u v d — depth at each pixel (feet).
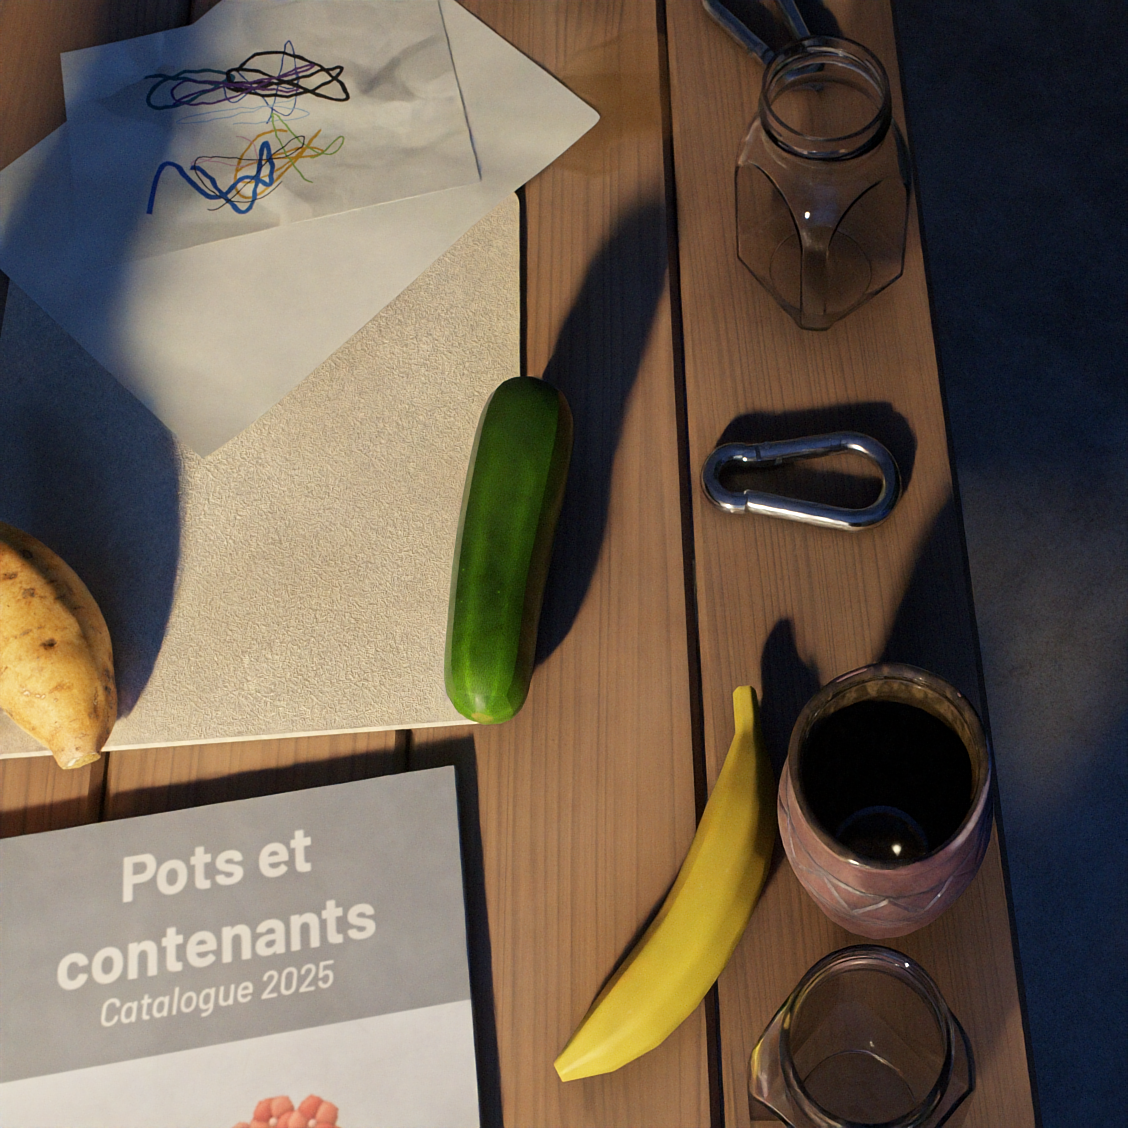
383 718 2.215
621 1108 2.022
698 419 2.444
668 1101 2.028
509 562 2.161
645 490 2.390
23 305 2.477
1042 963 4.693
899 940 2.122
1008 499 5.332
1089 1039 4.606
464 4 2.775
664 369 2.479
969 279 5.697
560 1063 1.979
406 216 2.565
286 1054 2.010
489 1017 2.064
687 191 2.623
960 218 5.807
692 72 2.728
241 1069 2.001
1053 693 5.048
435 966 2.061
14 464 2.362
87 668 2.109
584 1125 2.012
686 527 2.376
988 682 5.057
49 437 2.382
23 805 2.161
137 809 2.164
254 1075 1.998
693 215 2.603
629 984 1.984
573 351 2.488
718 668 2.275
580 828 2.172
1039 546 5.263
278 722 2.208
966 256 5.738
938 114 6.005
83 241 2.523
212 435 2.380
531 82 2.703
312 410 2.415
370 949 2.068
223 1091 1.989
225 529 2.328
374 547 2.324
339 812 2.142
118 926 2.070
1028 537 5.275
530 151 2.639
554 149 2.643
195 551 2.312
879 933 1.977
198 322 2.471
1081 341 5.602
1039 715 5.016
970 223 5.799
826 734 2.042
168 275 2.505
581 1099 2.025
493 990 2.078
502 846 2.158
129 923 2.072
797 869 1.950
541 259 2.558
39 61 2.694
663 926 2.010
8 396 2.409
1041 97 6.055
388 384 2.438
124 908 2.080
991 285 5.689
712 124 2.682
